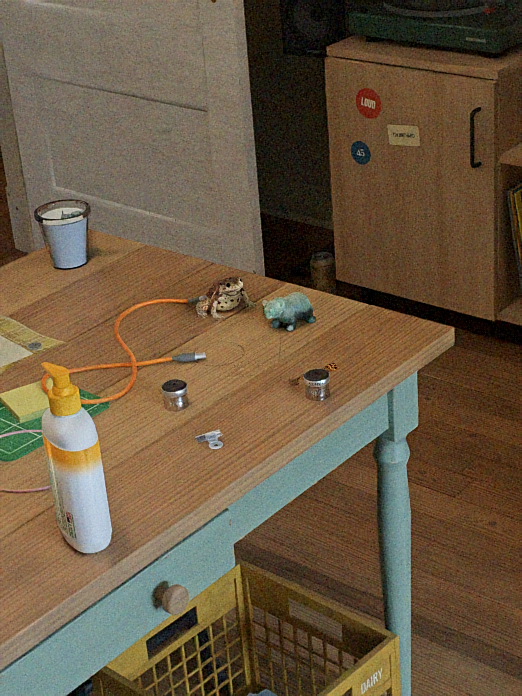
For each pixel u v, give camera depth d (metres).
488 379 3.364
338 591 2.671
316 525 2.873
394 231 3.493
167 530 1.585
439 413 3.238
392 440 2.000
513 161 3.209
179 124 3.559
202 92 3.442
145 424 1.799
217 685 2.348
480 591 2.639
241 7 3.282
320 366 1.904
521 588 2.638
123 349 1.993
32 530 1.601
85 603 1.505
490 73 3.148
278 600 2.273
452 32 3.233
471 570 2.698
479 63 3.193
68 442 1.479
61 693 1.509
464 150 3.260
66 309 2.128
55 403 1.483
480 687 2.404
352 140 3.464
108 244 2.345
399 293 3.564
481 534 2.804
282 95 4.229
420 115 3.301
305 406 1.809
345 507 2.923
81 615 1.506
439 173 3.333
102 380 1.914
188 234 3.686
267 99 4.274
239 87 3.350
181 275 2.209
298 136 4.253
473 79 3.172
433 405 3.273
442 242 3.410
